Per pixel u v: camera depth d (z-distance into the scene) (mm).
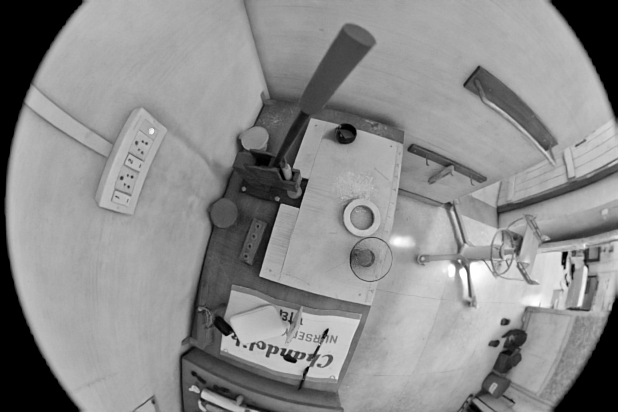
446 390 1035
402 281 1319
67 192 104
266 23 385
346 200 606
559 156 618
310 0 294
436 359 1148
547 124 269
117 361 160
